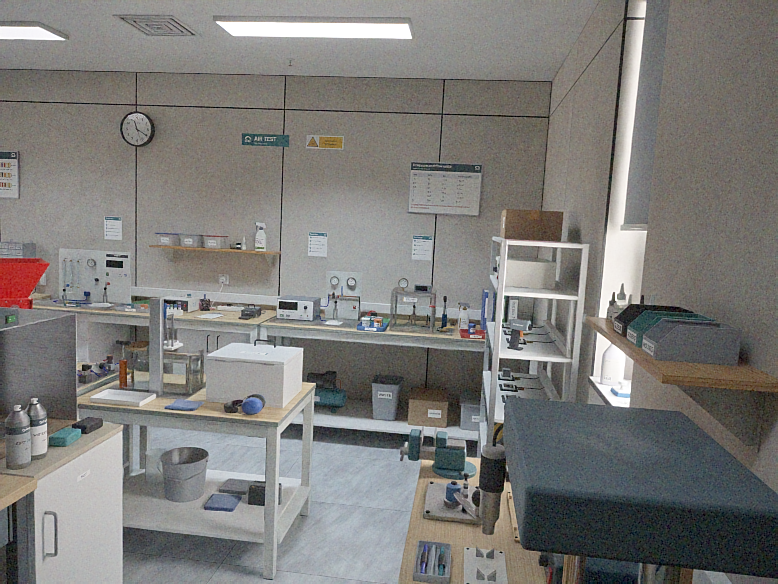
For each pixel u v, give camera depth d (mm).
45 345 2276
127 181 5341
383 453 4509
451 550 1521
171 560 2982
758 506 669
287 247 5225
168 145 5257
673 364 1205
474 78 4842
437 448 1984
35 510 1835
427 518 1675
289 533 3296
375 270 5150
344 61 4531
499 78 4800
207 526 2936
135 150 5301
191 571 2899
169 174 5285
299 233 5198
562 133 4064
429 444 4744
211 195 5259
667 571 1222
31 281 3884
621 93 2577
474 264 5039
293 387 3130
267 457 2795
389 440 4786
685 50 1754
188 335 4770
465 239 5025
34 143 5411
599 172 2815
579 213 3251
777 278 1155
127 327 5431
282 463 4229
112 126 5302
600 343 2705
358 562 3050
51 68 5264
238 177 5210
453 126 4936
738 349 1216
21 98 5379
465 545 1548
